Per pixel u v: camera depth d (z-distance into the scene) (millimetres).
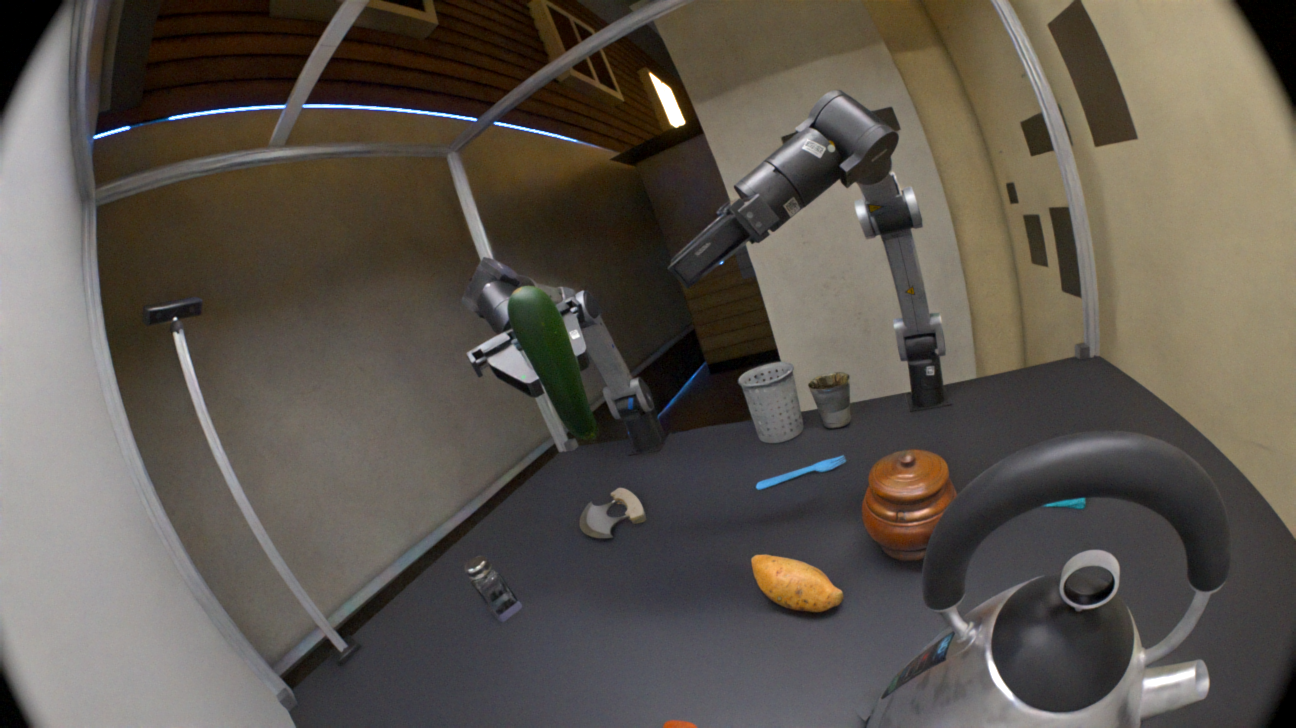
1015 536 321
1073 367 518
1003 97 629
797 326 1323
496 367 420
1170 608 109
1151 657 53
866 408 765
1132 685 55
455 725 343
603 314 3270
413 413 1690
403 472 1586
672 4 593
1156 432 266
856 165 286
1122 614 77
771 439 781
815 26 878
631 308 3699
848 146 284
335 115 1340
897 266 564
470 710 366
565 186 3096
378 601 1313
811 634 352
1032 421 469
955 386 685
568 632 474
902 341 646
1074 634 88
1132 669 59
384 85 1580
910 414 670
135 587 127
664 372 4039
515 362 422
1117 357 501
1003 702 99
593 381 2989
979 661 128
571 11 3756
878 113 935
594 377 3009
